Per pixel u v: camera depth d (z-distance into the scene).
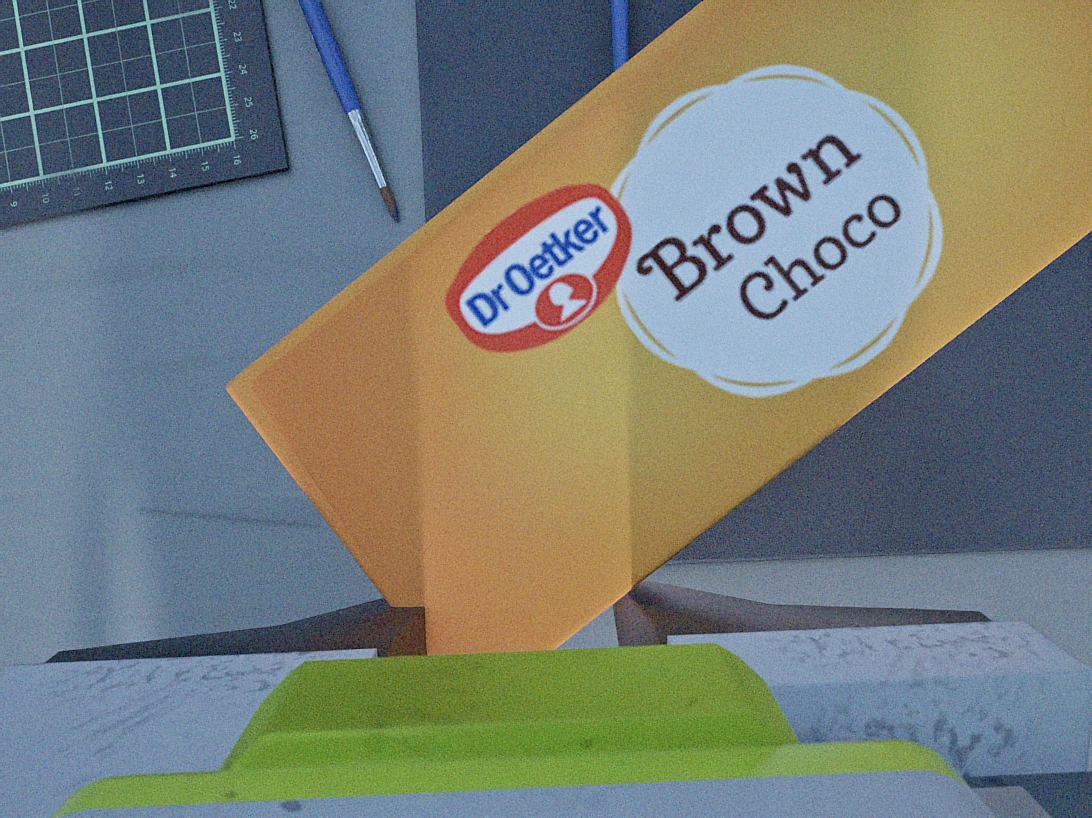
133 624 0.308
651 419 0.115
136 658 0.088
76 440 0.311
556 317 0.116
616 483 0.115
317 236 0.308
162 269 0.311
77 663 0.082
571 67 0.300
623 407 0.115
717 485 0.114
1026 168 0.113
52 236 0.314
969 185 0.113
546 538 0.115
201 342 0.309
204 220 0.310
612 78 0.117
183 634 0.306
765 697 0.054
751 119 0.115
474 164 0.301
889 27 0.115
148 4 0.311
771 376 0.114
